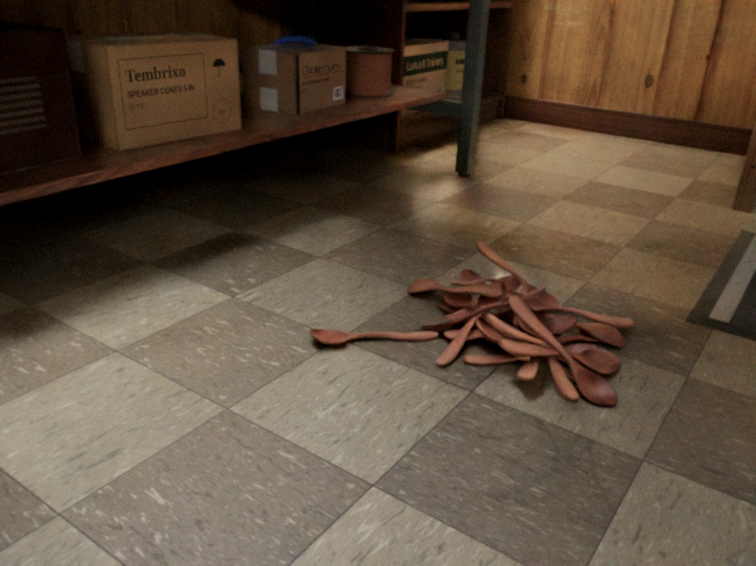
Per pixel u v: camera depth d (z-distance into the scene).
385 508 0.704
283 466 0.758
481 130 2.441
